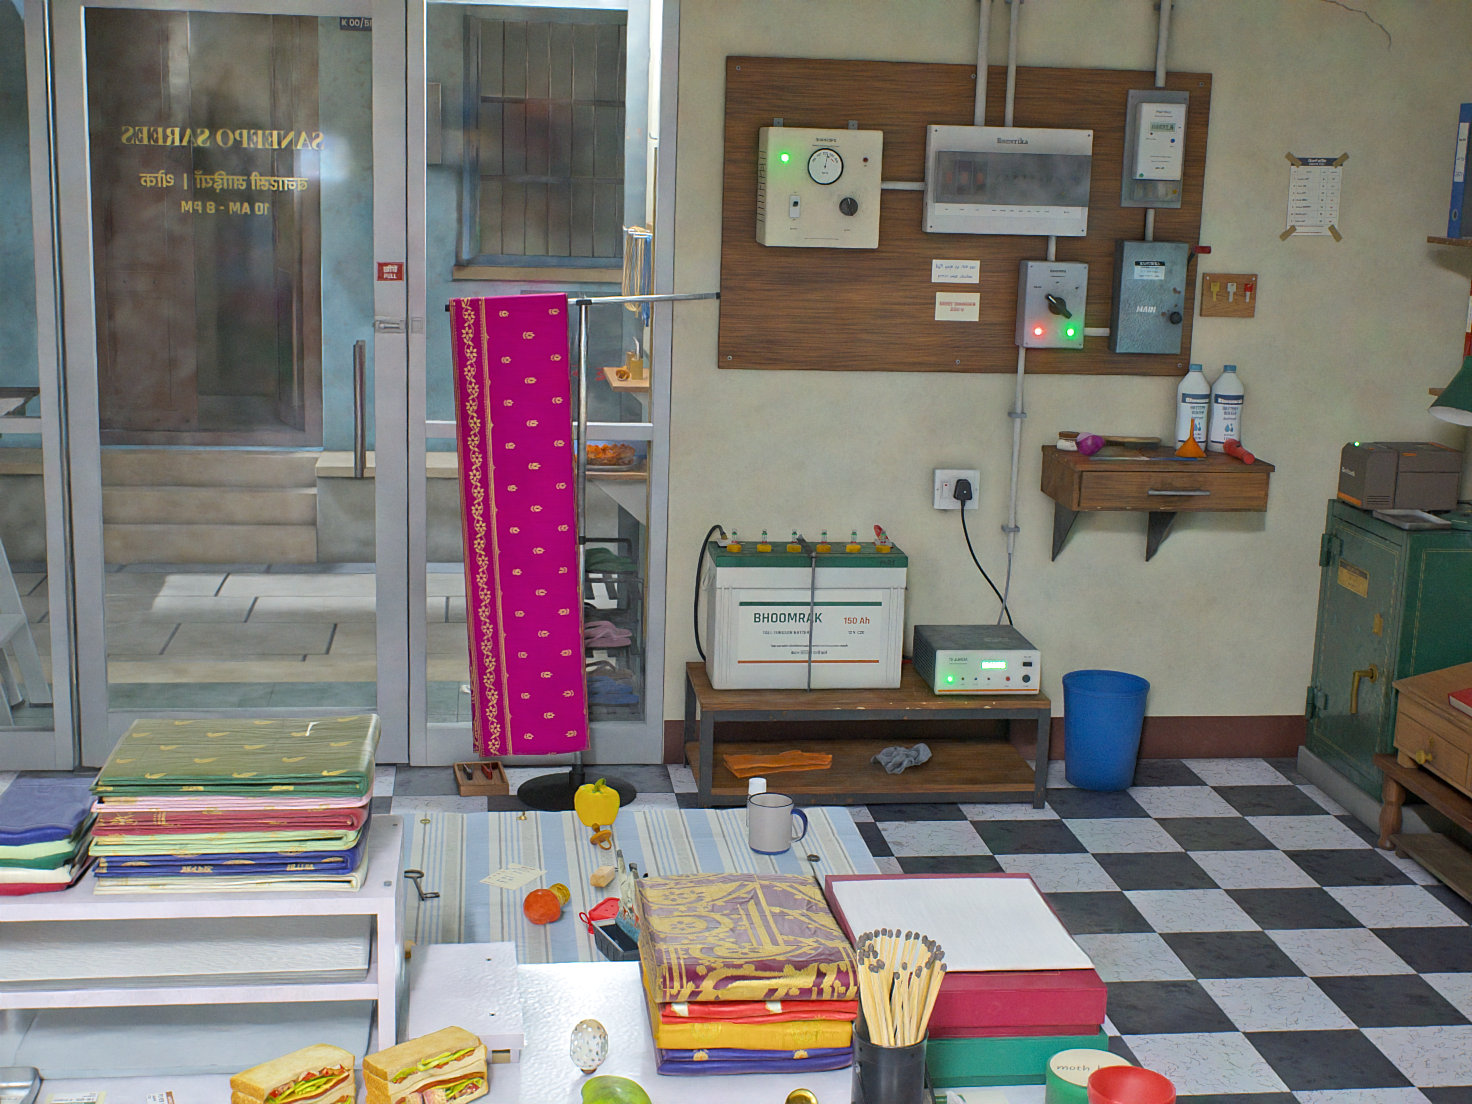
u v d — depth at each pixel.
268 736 2.197
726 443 5.312
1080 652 5.566
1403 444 5.329
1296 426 5.507
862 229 5.048
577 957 3.074
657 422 5.278
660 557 5.357
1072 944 2.208
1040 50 5.198
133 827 2.059
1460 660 5.018
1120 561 5.524
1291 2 5.255
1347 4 5.275
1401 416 5.540
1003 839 4.968
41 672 5.808
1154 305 5.280
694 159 5.143
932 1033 2.112
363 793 2.077
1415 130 5.372
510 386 4.952
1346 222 5.401
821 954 2.146
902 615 5.167
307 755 2.131
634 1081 2.120
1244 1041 3.877
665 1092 2.097
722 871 3.450
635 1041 2.213
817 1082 2.130
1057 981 2.129
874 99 5.151
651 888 2.347
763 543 5.245
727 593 5.094
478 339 4.918
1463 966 4.271
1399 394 5.525
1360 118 5.345
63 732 5.251
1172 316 5.261
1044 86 5.200
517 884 3.360
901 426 5.363
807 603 5.126
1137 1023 3.943
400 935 2.251
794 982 2.100
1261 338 5.440
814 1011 2.134
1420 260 5.451
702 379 5.267
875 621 5.160
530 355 4.941
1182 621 5.586
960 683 5.141
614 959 3.040
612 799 3.630
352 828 2.097
